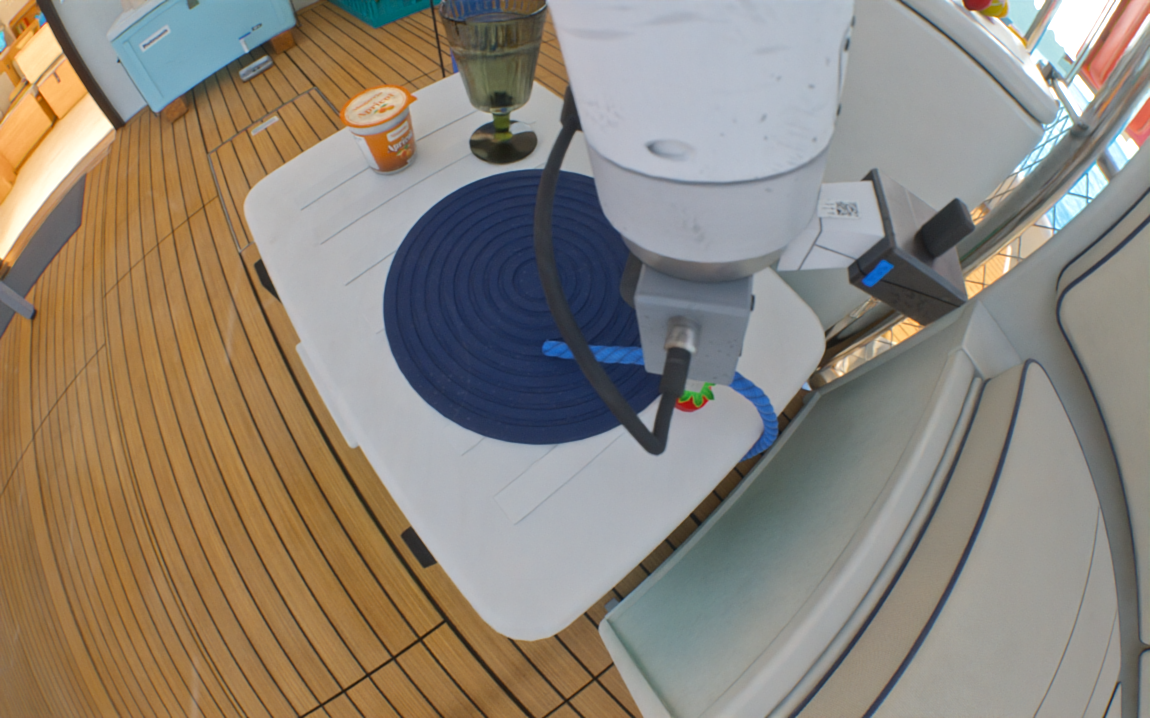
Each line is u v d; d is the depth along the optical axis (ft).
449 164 1.233
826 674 0.598
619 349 0.859
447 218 1.127
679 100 0.234
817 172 0.290
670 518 0.867
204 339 2.233
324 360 0.975
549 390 0.951
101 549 1.617
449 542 0.830
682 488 0.891
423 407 0.941
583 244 1.103
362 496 1.947
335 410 1.052
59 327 2.209
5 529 1.382
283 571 1.762
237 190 2.749
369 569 1.810
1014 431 0.619
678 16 0.184
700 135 0.252
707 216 0.314
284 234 1.125
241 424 2.043
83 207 2.785
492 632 1.731
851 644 0.618
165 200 2.730
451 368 0.957
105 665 1.273
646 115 0.256
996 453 0.631
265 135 3.015
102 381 2.065
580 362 0.359
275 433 2.039
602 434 0.929
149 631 1.484
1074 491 0.523
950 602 0.488
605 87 0.259
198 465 1.928
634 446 0.925
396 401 0.944
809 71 0.201
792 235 0.343
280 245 1.109
